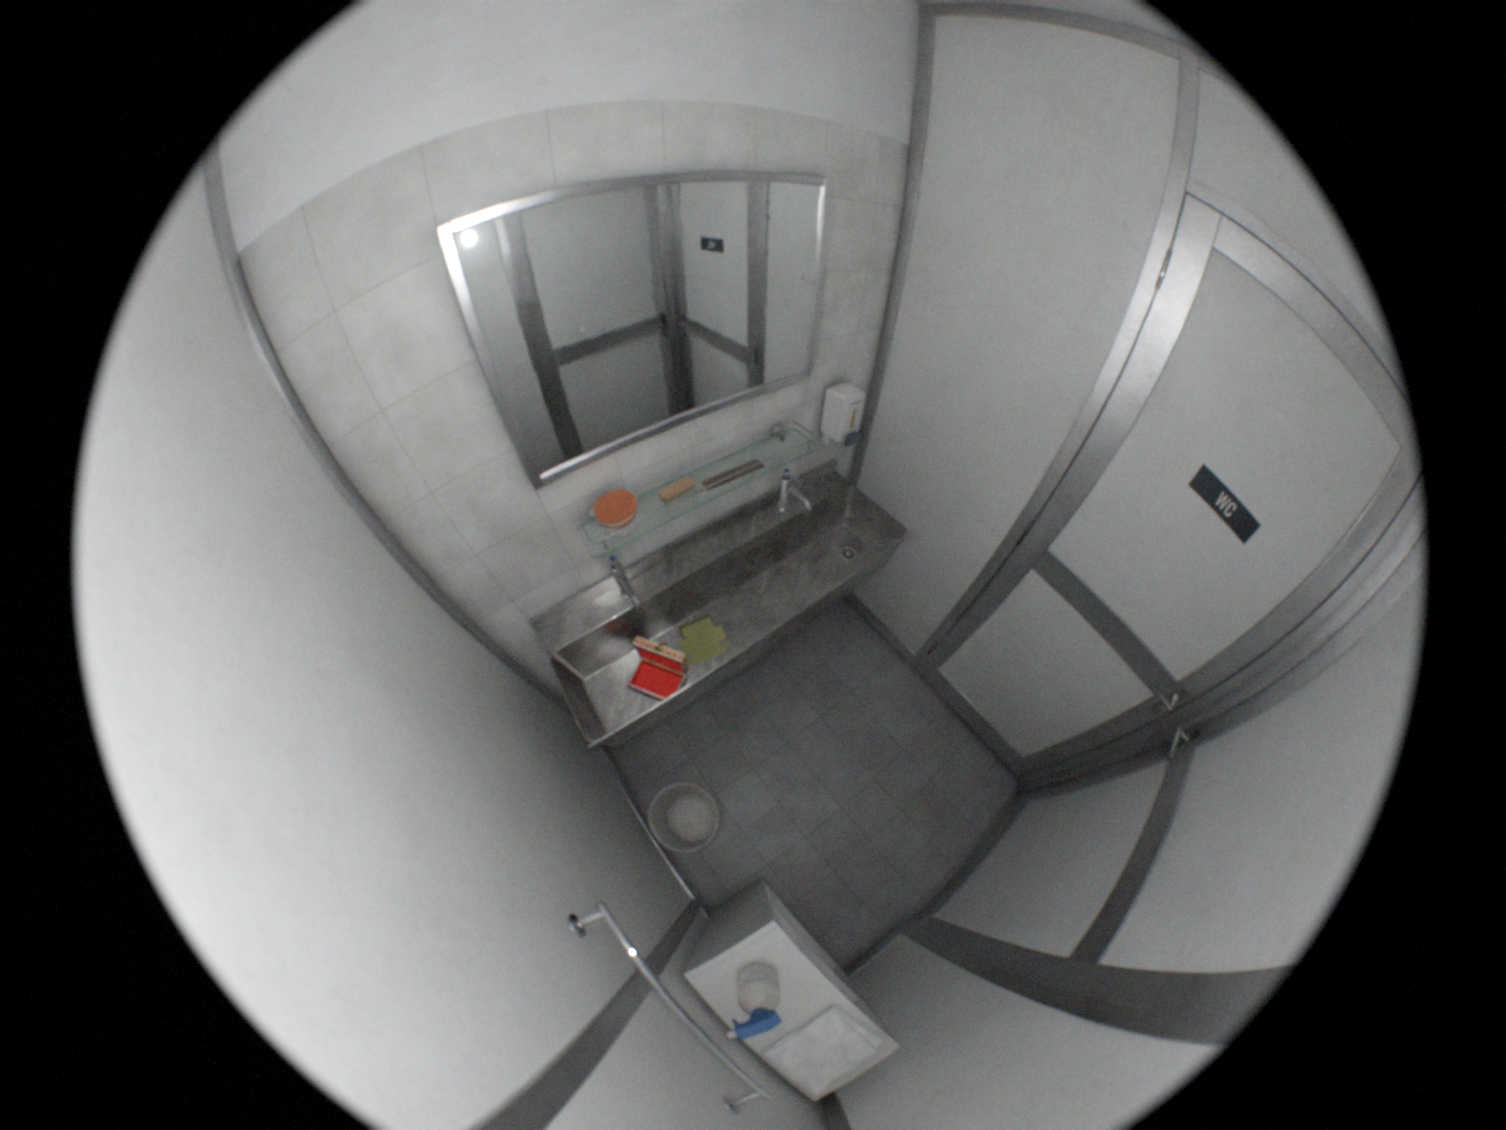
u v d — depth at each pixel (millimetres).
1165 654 696
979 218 641
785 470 1210
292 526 282
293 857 101
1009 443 943
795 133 502
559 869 544
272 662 186
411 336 412
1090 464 746
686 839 1366
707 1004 529
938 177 640
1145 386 529
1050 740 1215
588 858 691
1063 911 540
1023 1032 255
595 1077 159
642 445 882
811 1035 442
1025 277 648
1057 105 274
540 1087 98
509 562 841
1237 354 293
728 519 1265
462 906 262
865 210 732
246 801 84
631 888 769
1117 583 798
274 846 88
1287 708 250
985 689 1468
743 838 1377
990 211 605
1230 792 311
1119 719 882
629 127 371
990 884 951
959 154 551
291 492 291
